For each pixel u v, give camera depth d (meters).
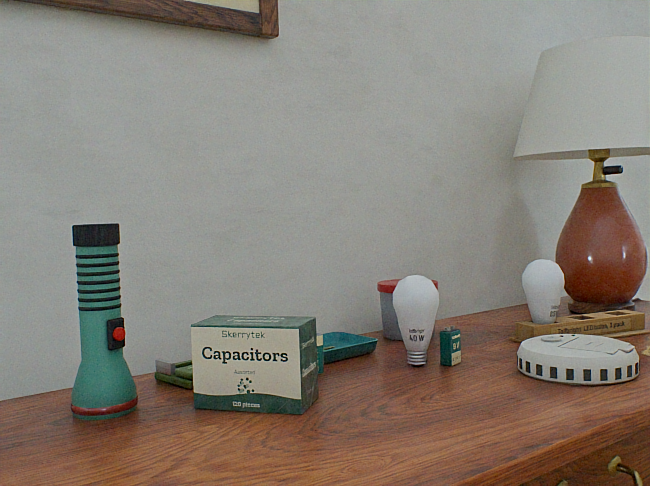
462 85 1.260
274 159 1.015
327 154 1.074
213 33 0.949
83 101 0.844
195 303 0.941
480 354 0.923
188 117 0.929
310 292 1.060
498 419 0.649
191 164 0.933
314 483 0.515
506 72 1.336
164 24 0.906
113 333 0.699
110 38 0.862
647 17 1.654
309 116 1.052
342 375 0.835
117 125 0.870
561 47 1.153
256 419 0.674
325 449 0.585
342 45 1.088
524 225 1.380
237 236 0.979
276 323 0.700
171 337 0.921
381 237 1.147
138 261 0.891
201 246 0.945
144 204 0.894
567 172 1.467
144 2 0.866
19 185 0.801
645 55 1.108
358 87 1.110
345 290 1.102
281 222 1.024
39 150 0.814
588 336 0.854
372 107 1.129
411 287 0.844
